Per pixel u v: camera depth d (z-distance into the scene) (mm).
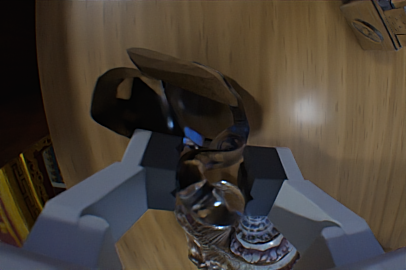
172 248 141
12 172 225
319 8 150
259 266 108
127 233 131
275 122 150
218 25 134
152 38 125
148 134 60
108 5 115
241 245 115
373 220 190
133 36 122
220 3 133
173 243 140
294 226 56
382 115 174
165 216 137
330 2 151
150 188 52
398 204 197
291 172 63
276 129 151
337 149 166
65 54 111
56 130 112
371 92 168
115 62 120
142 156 52
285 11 144
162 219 137
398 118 180
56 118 112
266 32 142
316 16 150
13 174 238
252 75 143
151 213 134
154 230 136
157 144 58
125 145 126
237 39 138
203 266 110
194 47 132
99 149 122
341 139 166
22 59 165
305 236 54
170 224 139
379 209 190
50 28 106
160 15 125
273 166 64
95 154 121
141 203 51
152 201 54
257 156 66
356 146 171
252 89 144
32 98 158
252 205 62
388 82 172
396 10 110
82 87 116
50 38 106
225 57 137
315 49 152
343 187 173
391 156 183
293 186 57
